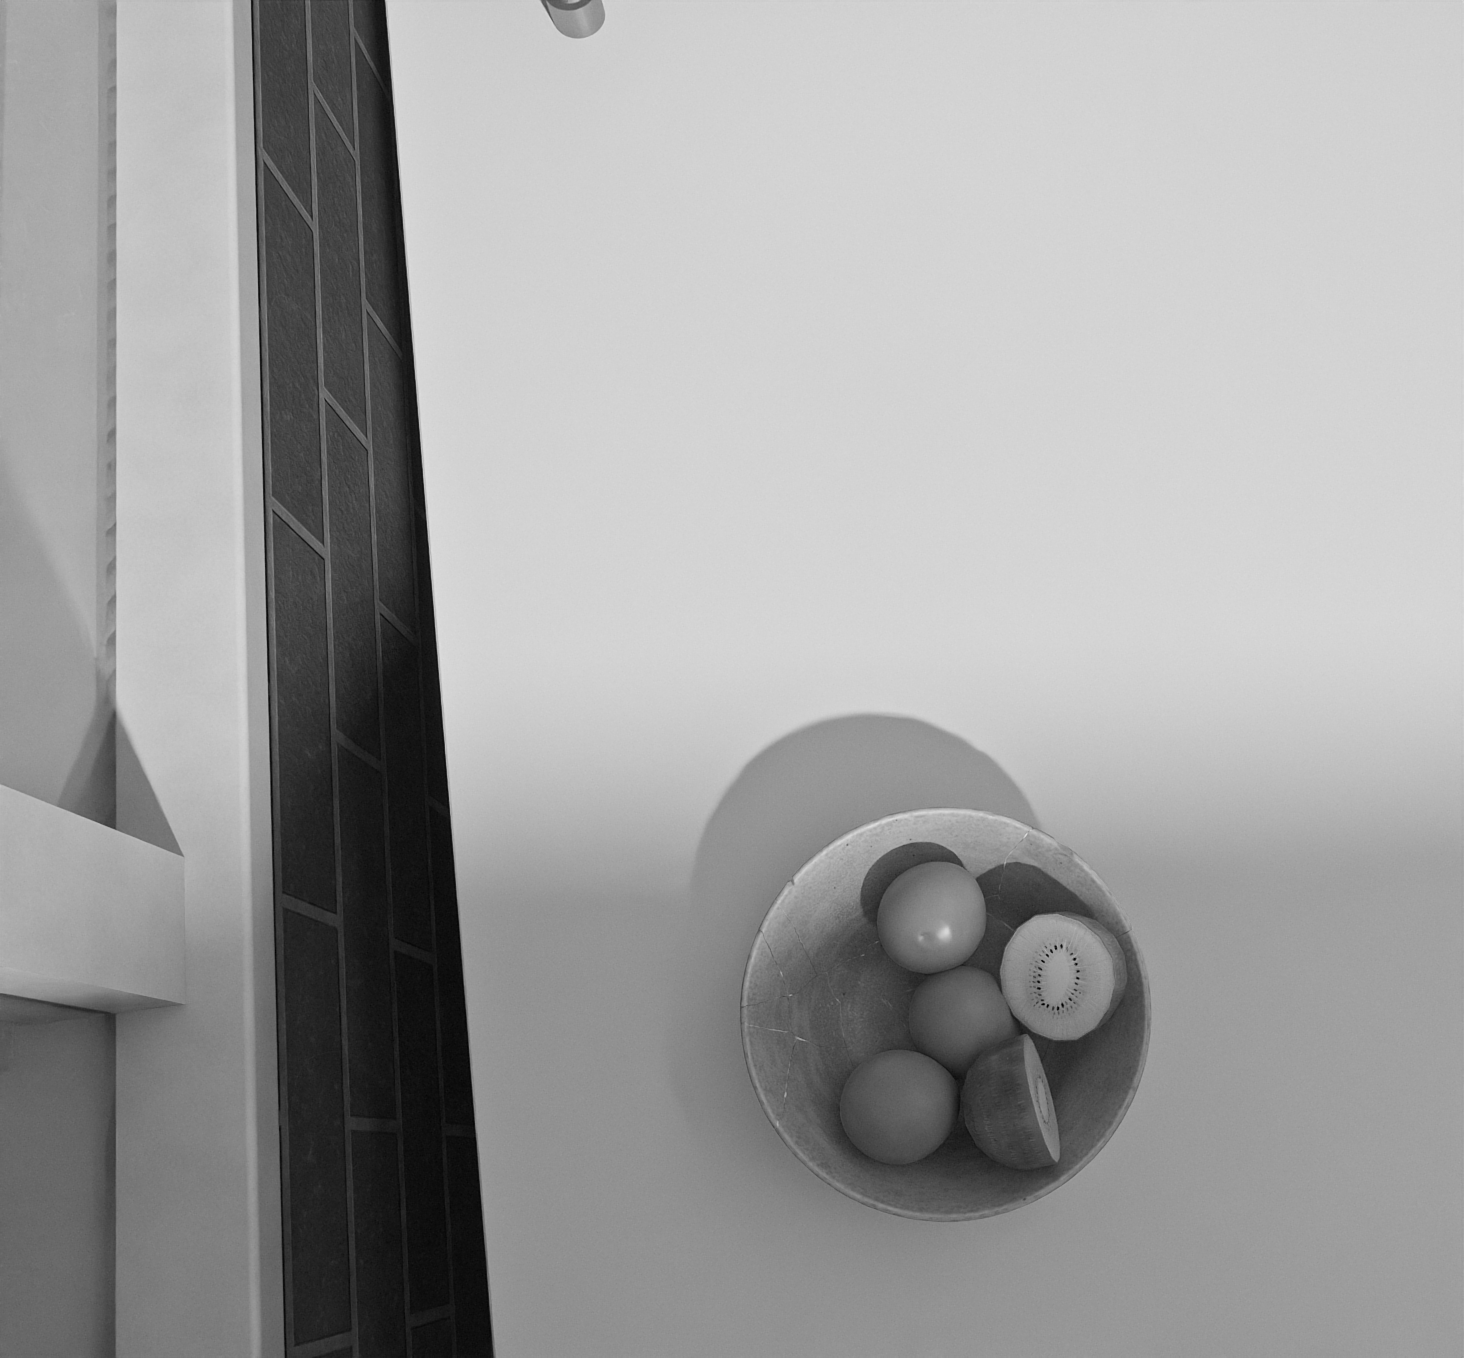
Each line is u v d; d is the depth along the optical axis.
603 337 0.766
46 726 0.686
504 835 0.704
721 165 0.791
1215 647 0.727
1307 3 0.816
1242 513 0.744
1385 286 0.774
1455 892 0.698
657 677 0.723
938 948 0.615
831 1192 0.666
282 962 0.726
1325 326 0.769
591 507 0.744
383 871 0.880
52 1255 0.631
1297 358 0.764
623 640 0.727
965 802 0.708
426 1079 0.907
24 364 0.730
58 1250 0.631
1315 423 0.756
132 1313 0.625
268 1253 0.642
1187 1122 0.673
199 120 0.763
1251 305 0.771
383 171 1.059
